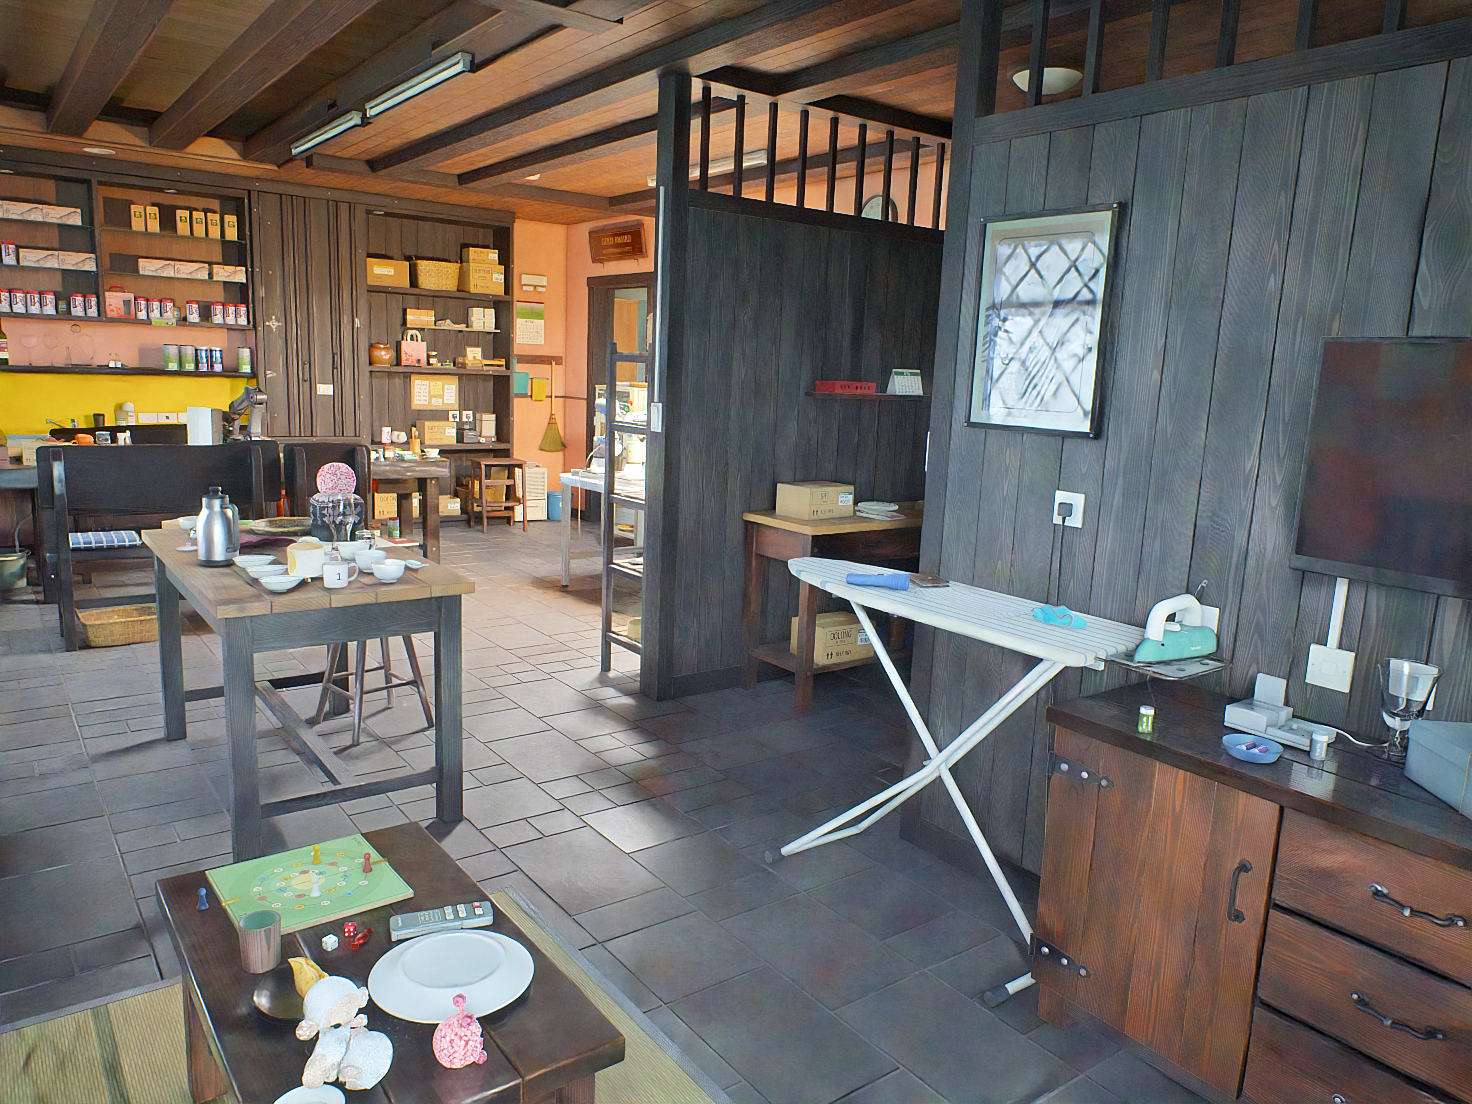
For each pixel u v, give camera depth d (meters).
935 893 2.889
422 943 1.692
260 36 4.143
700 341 4.234
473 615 5.747
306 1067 1.406
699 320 4.213
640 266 8.238
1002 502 2.805
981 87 2.775
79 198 6.995
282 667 4.668
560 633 5.448
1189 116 2.308
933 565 3.021
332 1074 1.369
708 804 3.410
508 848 3.046
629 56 3.998
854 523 4.296
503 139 5.281
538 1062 1.482
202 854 2.931
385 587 2.945
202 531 3.101
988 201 2.766
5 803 3.196
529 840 3.102
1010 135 2.692
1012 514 2.781
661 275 4.130
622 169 6.365
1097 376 2.523
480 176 6.541
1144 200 2.409
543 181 6.923
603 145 5.325
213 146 6.638
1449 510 1.884
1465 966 1.625
